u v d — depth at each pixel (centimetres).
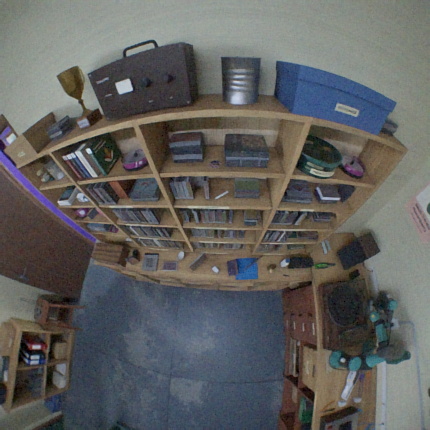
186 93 29.8
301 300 108.0
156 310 157.1
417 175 43.3
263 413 80.0
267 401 88.9
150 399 93.3
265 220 72.5
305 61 27.5
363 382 40.3
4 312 56.7
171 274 103.5
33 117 37.1
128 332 140.6
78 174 51.7
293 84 24.6
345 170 45.1
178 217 73.4
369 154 43.0
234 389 102.3
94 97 38.6
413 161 39.8
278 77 31.8
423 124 23.7
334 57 23.3
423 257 38.5
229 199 64.8
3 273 60.9
